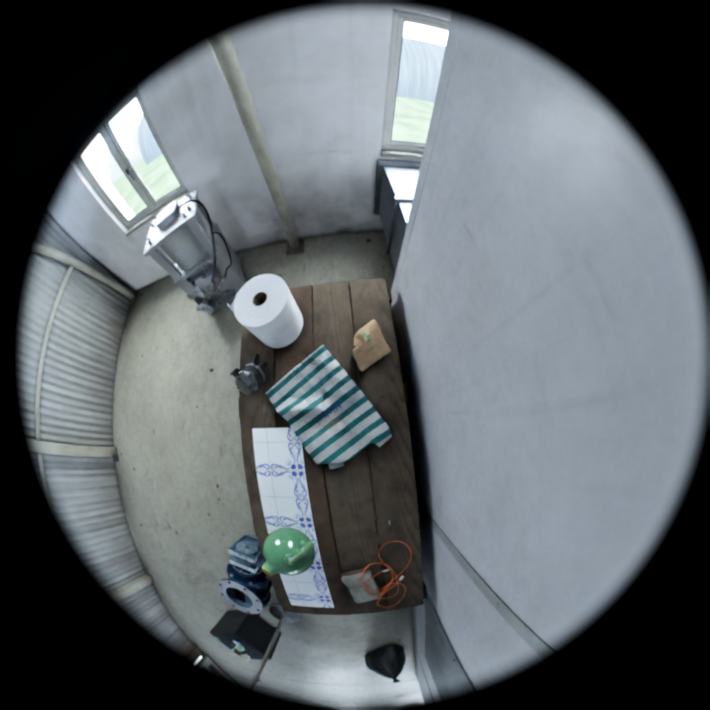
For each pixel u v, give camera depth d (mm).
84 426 709
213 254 1051
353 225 1708
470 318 369
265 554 415
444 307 478
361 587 474
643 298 61
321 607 450
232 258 1413
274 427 680
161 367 1359
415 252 615
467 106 166
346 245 1736
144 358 1371
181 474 1118
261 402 703
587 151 55
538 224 164
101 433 931
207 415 1280
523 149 130
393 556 550
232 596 602
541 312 195
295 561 388
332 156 1037
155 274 1541
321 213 1526
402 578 508
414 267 650
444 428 537
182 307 1533
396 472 651
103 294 1072
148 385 1301
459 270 380
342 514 601
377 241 1761
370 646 665
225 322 1496
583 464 125
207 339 1450
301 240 1723
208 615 590
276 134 785
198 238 932
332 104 660
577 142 58
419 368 731
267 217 1440
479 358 353
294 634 685
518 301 234
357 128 848
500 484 277
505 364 279
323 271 1645
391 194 1085
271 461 642
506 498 254
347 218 1621
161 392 1296
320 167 1109
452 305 436
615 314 95
